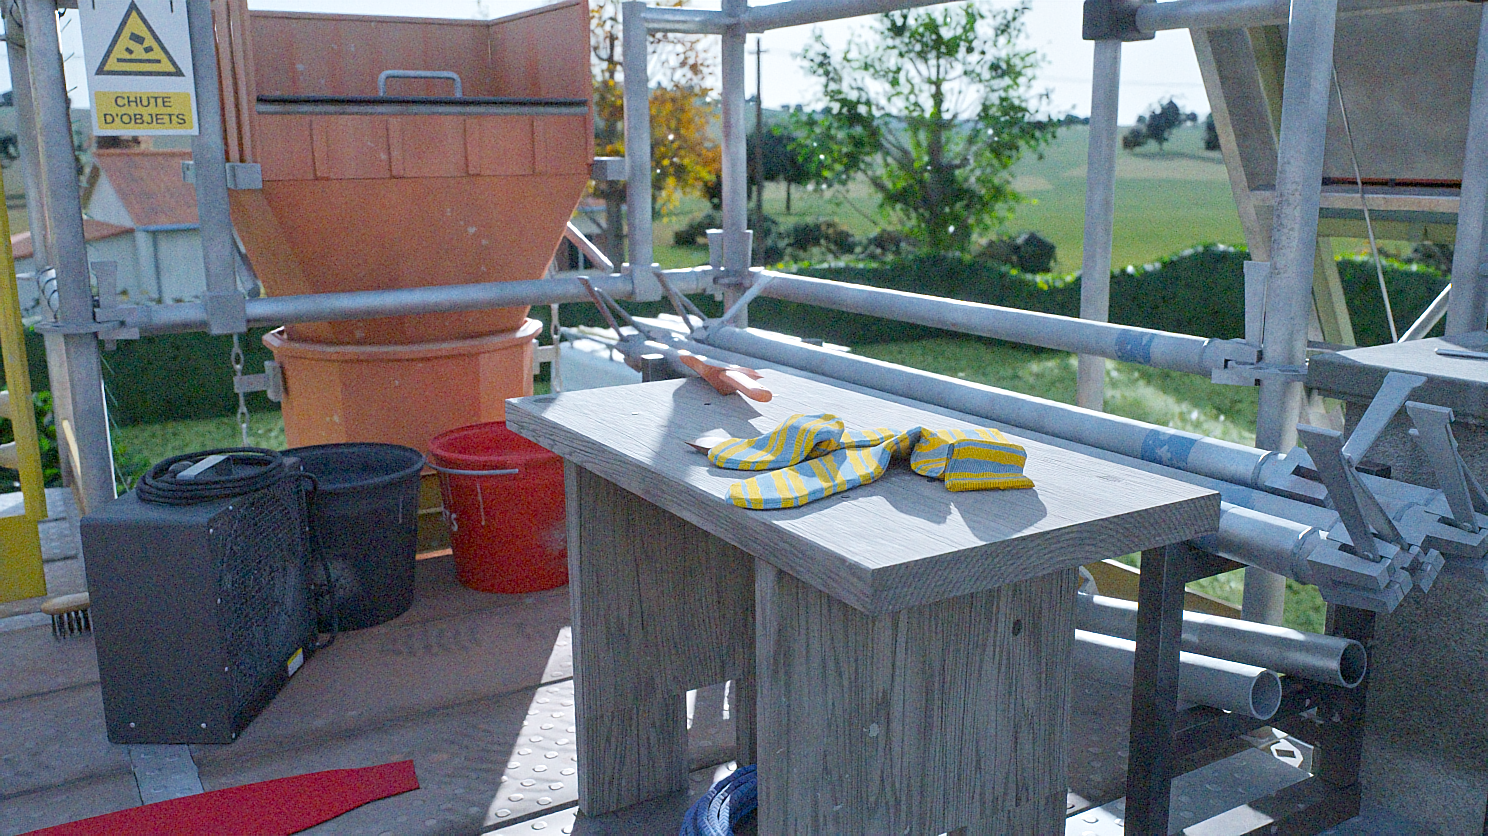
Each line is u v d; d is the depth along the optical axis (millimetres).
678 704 1435
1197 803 1418
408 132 2217
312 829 1381
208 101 1983
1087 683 1734
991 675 1133
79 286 1937
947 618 1092
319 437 2375
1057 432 1427
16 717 1662
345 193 2185
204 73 1973
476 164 2283
